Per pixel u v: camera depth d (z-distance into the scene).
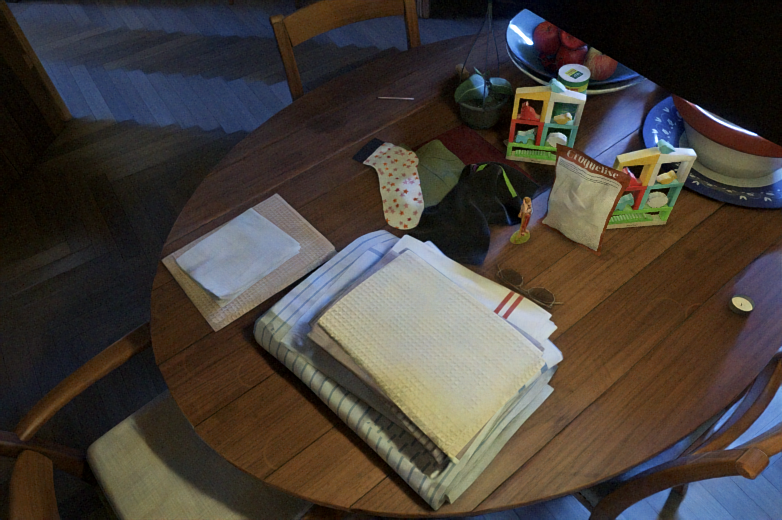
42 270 2.221
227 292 1.134
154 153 2.620
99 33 3.293
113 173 2.549
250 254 1.204
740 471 0.772
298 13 1.560
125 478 1.137
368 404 0.914
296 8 3.367
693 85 0.069
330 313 0.921
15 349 2.006
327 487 0.917
